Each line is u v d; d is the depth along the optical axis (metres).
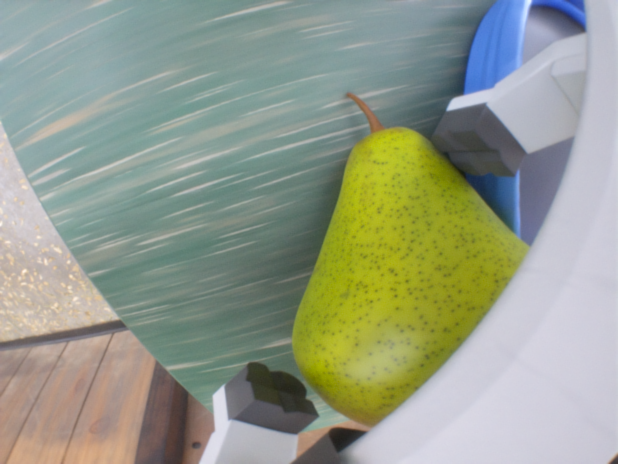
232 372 0.132
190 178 0.100
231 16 0.082
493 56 0.067
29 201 0.650
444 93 0.092
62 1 0.075
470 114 0.055
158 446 0.326
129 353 0.586
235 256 0.110
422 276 0.055
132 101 0.090
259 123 0.095
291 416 0.057
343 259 0.072
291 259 0.111
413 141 0.071
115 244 0.106
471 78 0.083
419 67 0.089
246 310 0.119
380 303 0.056
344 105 0.093
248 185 0.101
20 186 0.636
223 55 0.086
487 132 0.052
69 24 0.078
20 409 0.444
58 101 0.088
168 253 0.108
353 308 0.060
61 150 0.094
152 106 0.091
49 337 0.722
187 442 0.386
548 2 0.066
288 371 0.134
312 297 0.078
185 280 0.113
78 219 0.102
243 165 0.099
